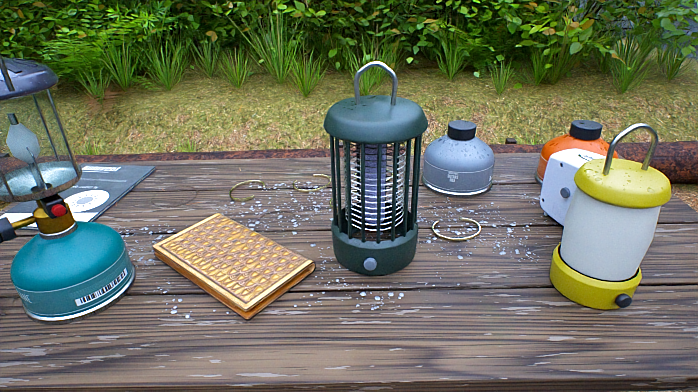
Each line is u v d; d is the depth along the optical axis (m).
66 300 0.430
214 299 0.466
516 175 0.706
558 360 0.387
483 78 2.559
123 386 0.375
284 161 0.775
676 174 1.872
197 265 0.492
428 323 0.429
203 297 0.469
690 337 0.406
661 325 0.420
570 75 2.681
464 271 0.497
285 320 0.437
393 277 0.491
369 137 0.408
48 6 2.754
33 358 0.402
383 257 0.478
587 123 0.637
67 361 0.398
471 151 0.630
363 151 0.421
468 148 0.632
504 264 0.507
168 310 0.453
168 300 0.466
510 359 0.389
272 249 0.516
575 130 0.632
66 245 0.434
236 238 0.538
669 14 2.259
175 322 0.438
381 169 0.472
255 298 0.442
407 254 0.495
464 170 0.625
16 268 0.428
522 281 0.480
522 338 0.410
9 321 0.445
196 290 0.480
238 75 2.539
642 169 0.408
